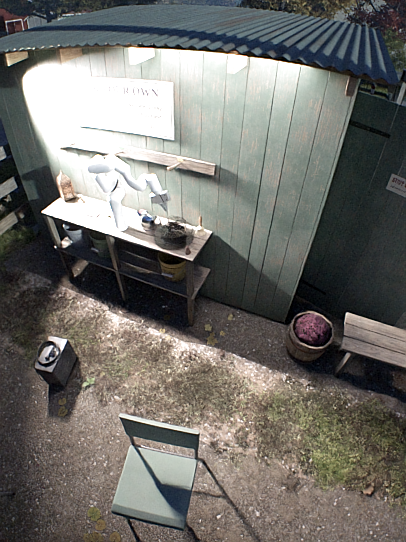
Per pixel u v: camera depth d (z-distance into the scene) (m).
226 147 1.870
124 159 2.206
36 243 3.373
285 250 2.254
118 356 2.457
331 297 2.807
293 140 1.692
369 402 2.311
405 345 2.200
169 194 2.286
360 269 2.440
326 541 1.565
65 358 2.175
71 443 1.898
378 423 2.176
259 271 2.491
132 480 1.446
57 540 1.422
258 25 1.951
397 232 2.065
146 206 2.453
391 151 1.786
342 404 2.291
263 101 1.597
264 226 2.178
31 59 1.839
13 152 2.587
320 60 1.224
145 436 1.466
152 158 2.089
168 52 1.565
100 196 2.567
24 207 3.228
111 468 1.818
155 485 1.443
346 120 1.507
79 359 2.392
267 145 1.769
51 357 2.065
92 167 1.871
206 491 1.780
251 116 1.680
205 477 1.848
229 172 1.985
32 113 2.189
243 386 2.368
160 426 1.345
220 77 1.582
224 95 1.648
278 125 1.663
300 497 1.778
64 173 2.534
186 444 1.449
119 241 2.847
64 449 1.858
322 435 2.105
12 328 2.514
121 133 2.056
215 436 2.063
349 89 1.237
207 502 1.727
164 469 1.510
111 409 2.126
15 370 2.229
